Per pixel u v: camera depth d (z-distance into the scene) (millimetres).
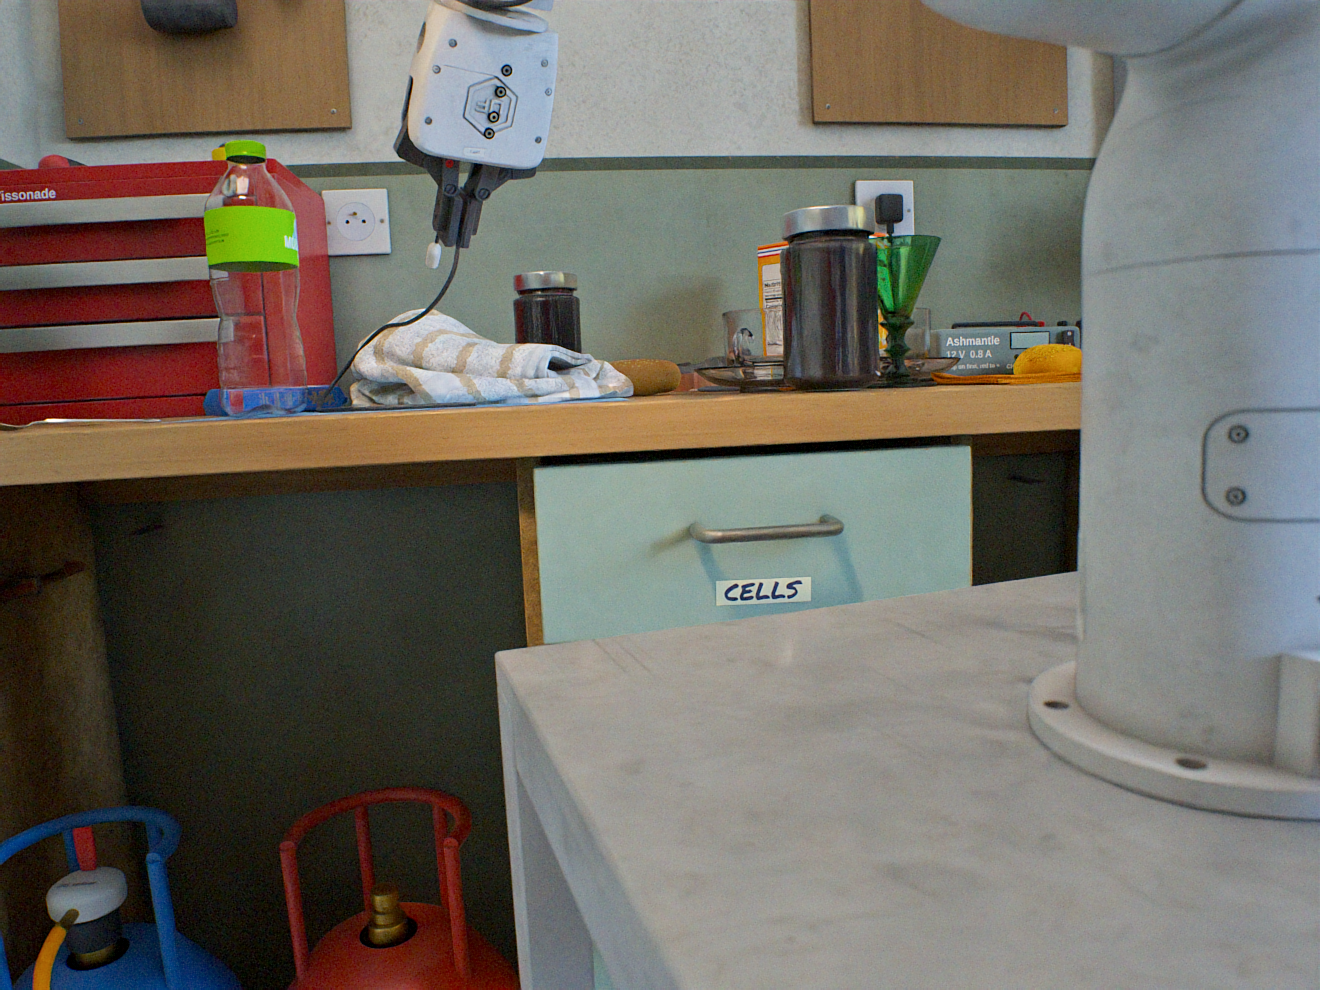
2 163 1006
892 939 195
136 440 569
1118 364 266
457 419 594
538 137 649
